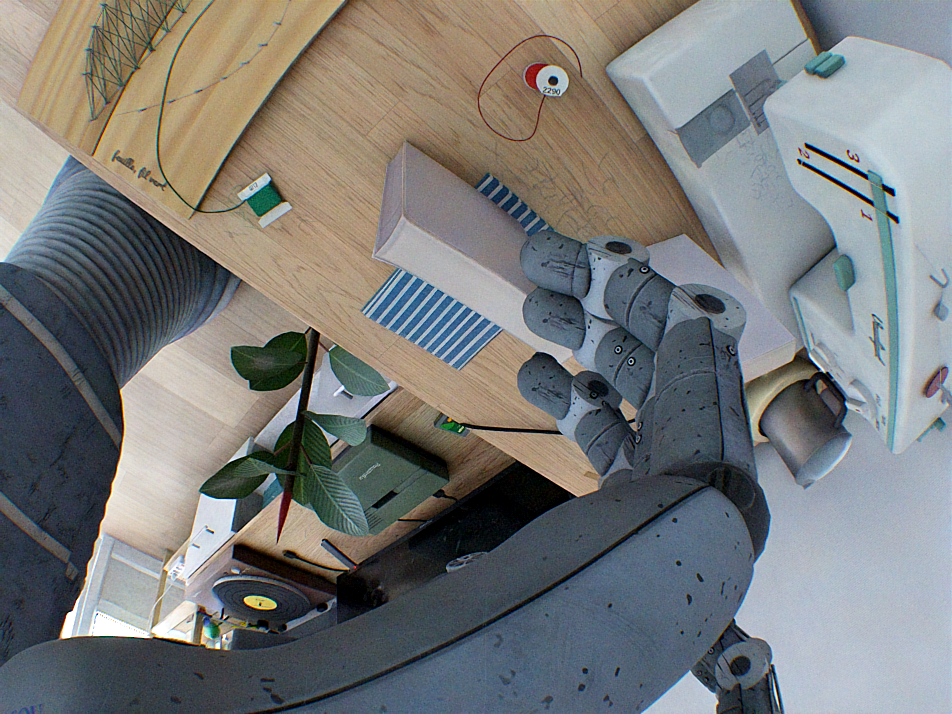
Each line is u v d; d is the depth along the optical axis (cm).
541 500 85.8
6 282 43.4
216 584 113.3
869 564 48.1
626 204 43.0
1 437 38.2
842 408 47.8
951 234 15.9
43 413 45.8
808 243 37.9
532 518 84.9
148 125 30.1
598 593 6.3
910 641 36.1
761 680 15.1
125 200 71.0
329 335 47.9
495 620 6.1
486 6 30.5
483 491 97.9
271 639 7.7
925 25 16.8
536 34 32.3
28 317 45.7
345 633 6.3
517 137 38.0
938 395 26.7
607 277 16.5
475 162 39.0
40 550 39.4
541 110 36.7
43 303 48.7
